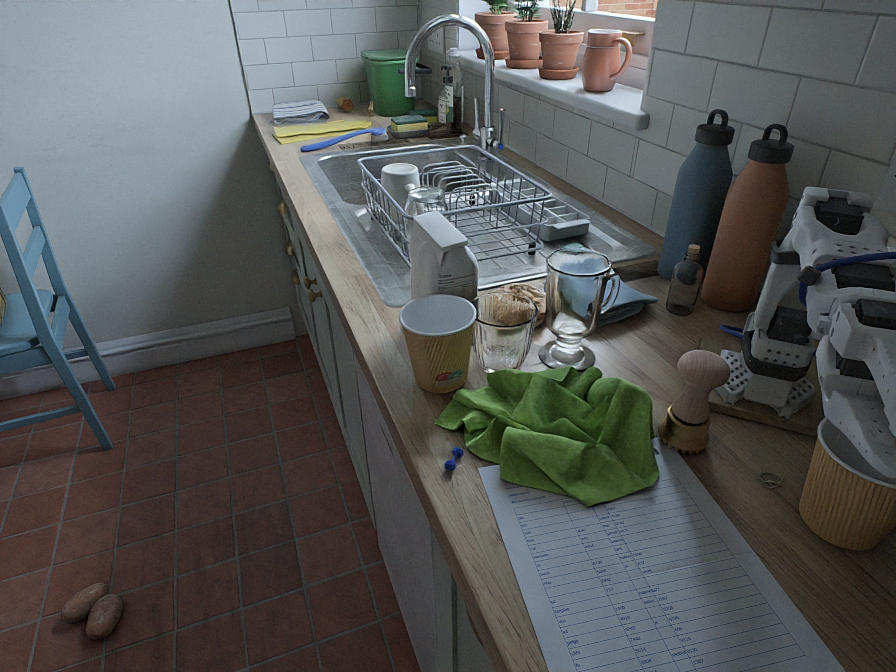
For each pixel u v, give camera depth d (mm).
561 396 640
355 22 1911
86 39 1685
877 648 429
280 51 1875
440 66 1895
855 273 368
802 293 381
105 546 1583
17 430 1981
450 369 662
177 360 2291
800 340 556
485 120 1411
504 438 580
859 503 464
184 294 2183
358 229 1099
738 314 829
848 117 705
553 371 688
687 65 923
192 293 2192
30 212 1756
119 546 1585
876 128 677
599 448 569
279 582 1485
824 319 325
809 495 509
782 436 619
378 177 1583
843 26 688
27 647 1353
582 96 1164
